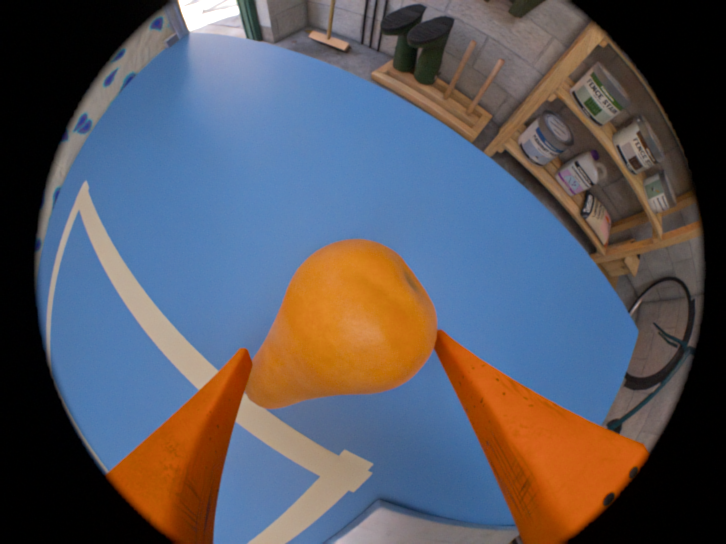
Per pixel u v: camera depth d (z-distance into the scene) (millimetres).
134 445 182
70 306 192
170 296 221
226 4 1202
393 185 257
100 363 193
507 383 75
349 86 271
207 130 248
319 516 202
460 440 229
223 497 192
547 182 978
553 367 249
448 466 224
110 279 212
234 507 191
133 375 201
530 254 263
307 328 87
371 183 255
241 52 269
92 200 218
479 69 919
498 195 269
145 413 196
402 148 264
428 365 237
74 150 200
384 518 194
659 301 937
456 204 261
